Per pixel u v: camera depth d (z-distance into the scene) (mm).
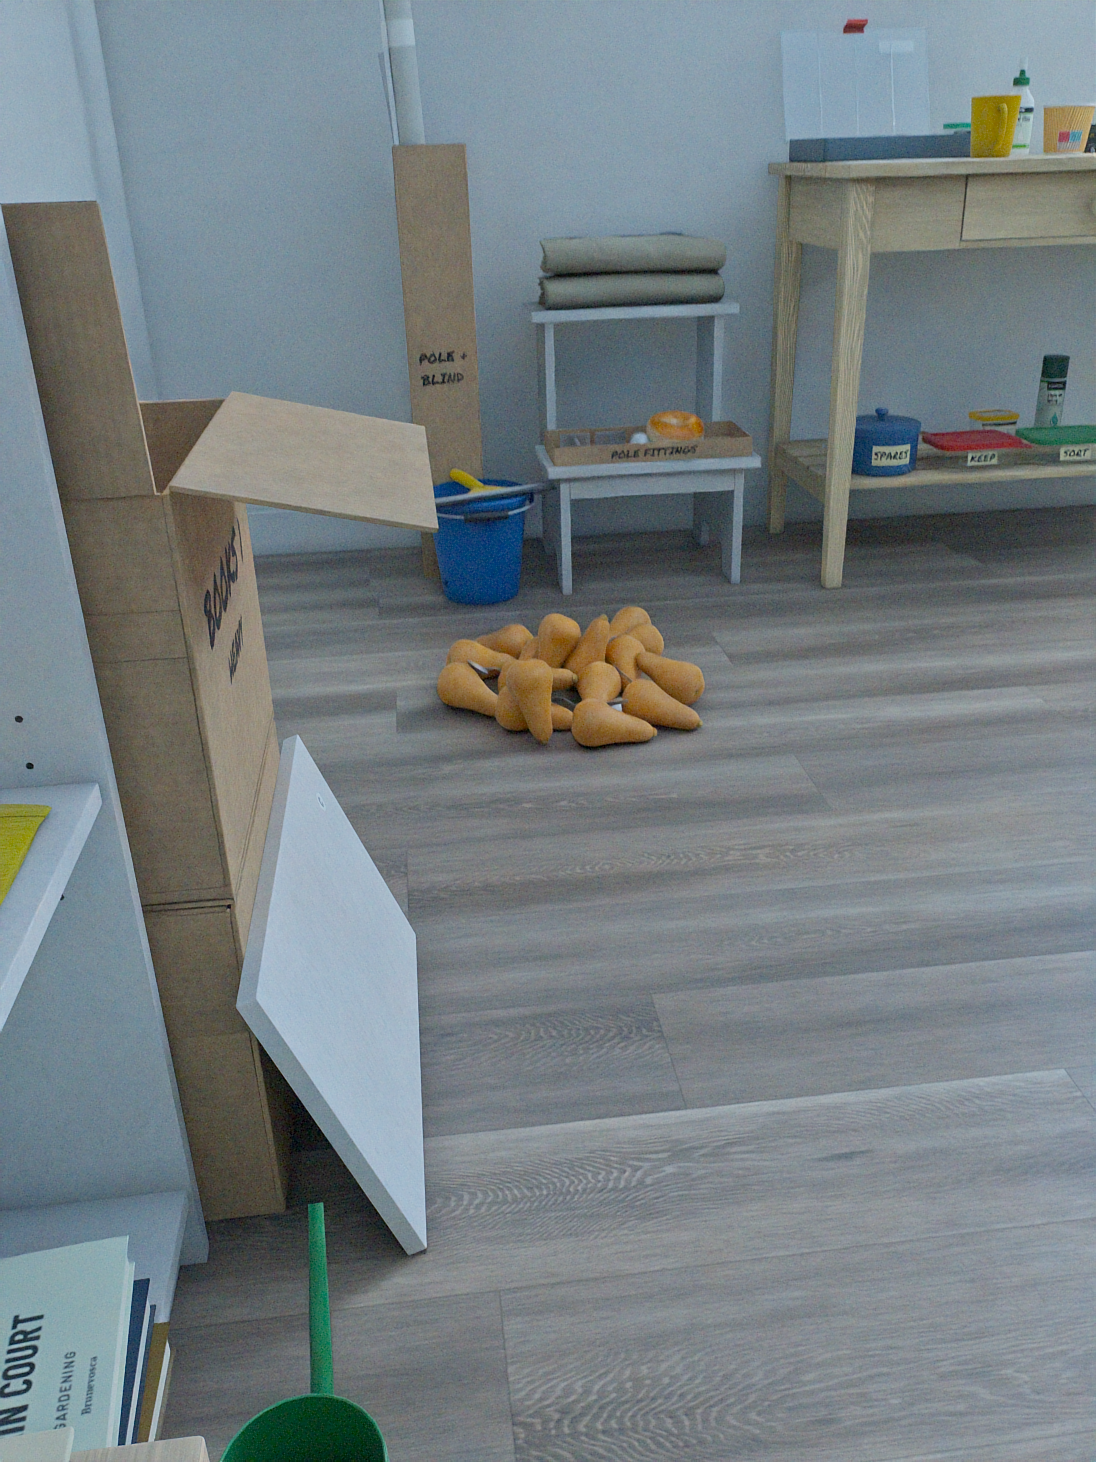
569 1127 1072
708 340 2425
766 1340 875
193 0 2227
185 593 772
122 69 2258
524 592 2383
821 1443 804
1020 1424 812
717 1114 1081
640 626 2006
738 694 1910
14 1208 906
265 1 2241
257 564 2597
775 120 2428
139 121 2296
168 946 877
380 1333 889
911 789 1614
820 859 1462
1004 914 1348
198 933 875
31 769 764
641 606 2291
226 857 853
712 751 1732
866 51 2396
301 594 2409
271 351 2493
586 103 2374
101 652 780
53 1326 721
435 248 2227
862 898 1384
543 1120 1080
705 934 1329
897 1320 887
